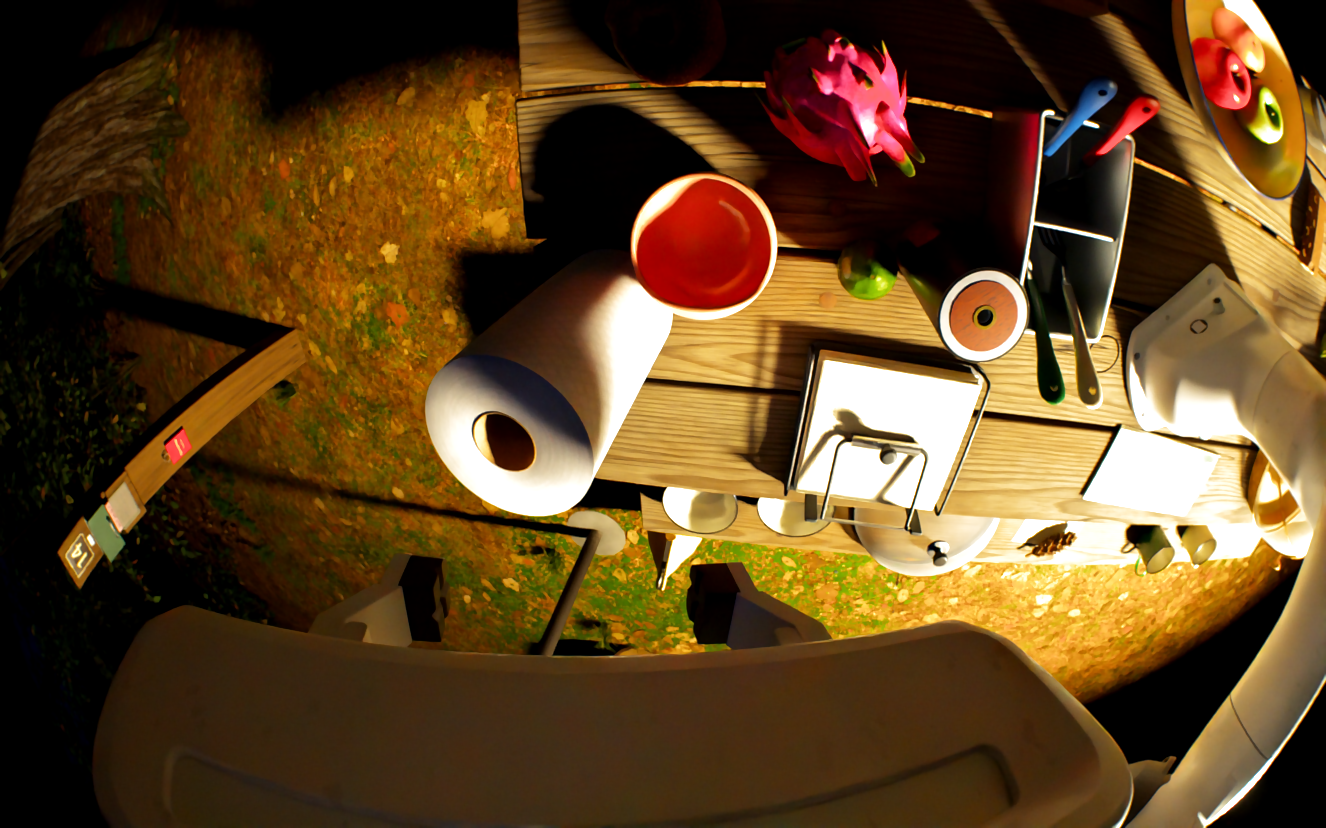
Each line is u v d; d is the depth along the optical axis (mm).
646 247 441
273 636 73
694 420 566
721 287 461
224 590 2970
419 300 1422
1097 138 288
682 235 451
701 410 557
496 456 339
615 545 1813
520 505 351
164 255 1532
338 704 64
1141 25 250
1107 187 288
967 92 341
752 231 435
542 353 305
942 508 534
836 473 538
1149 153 311
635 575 1889
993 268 280
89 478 1489
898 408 484
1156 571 839
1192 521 501
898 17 321
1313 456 186
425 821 51
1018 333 296
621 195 450
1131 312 398
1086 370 311
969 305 294
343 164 1216
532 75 398
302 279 1458
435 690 74
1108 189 287
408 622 115
